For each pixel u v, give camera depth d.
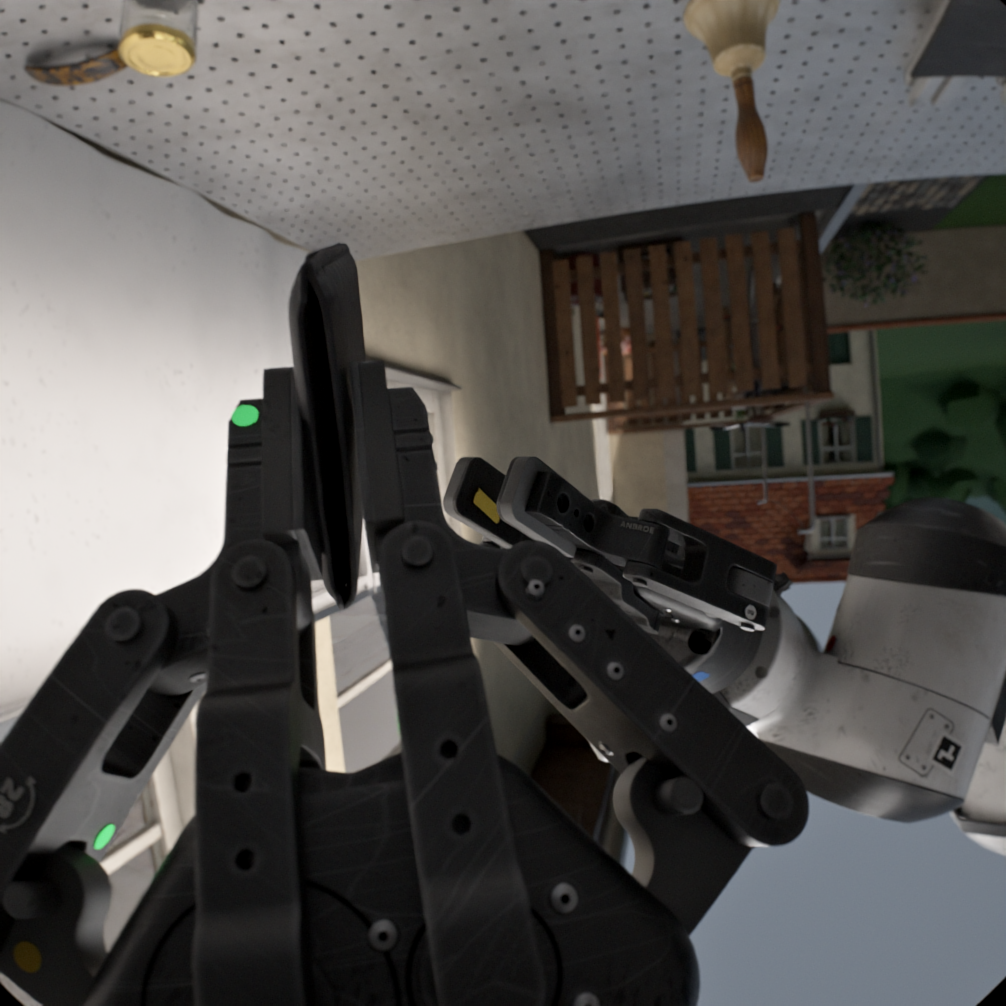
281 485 0.099
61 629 0.544
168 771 0.928
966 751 0.273
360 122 0.621
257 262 0.866
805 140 0.702
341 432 0.107
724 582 0.205
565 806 2.199
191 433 0.727
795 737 0.316
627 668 0.089
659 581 0.196
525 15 0.472
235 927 0.062
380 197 0.812
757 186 0.840
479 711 0.079
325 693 1.204
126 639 0.081
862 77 0.561
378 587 1.079
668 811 0.083
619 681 0.088
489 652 2.202
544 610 0.092
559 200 0.865
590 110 0.629
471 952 0.063
